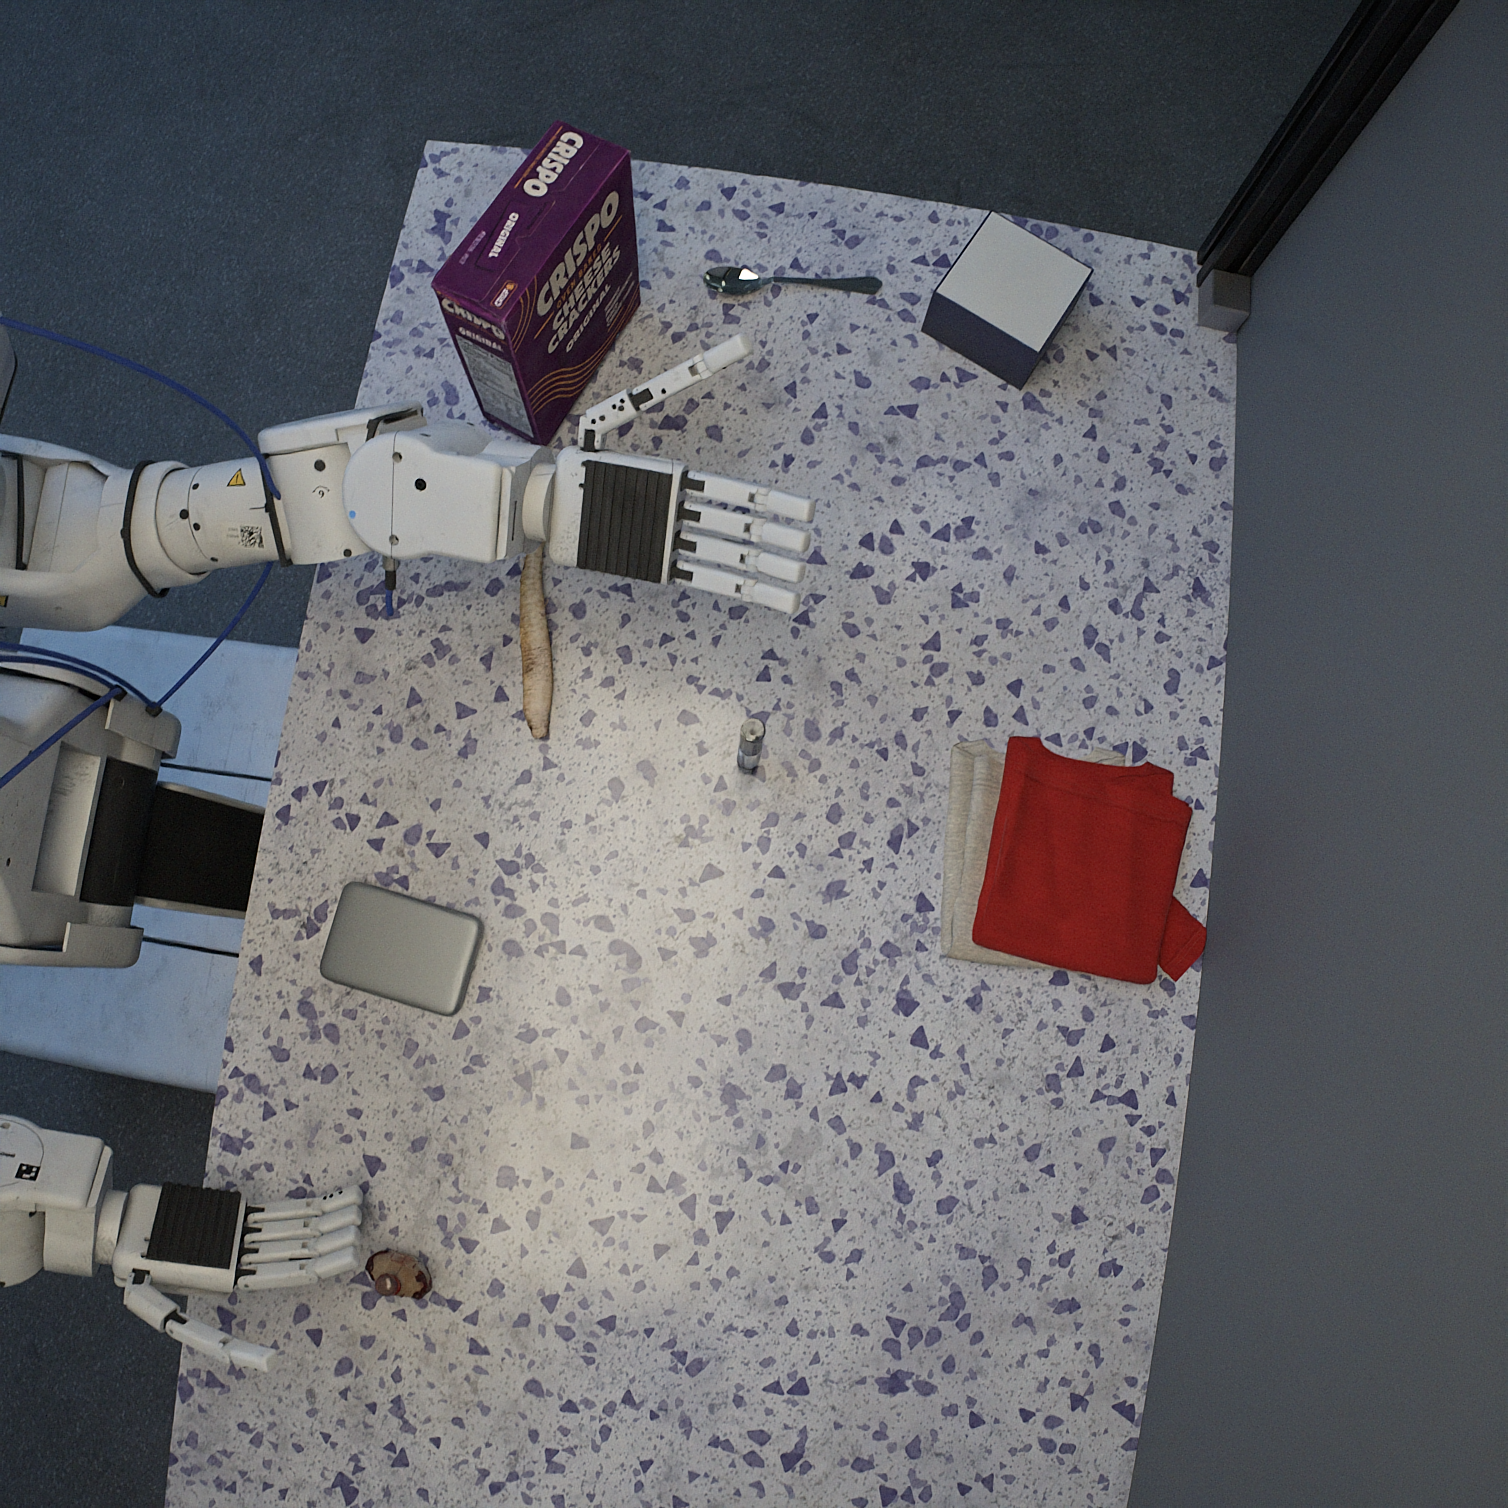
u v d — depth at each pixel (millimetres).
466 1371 863
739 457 981
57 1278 1574
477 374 886
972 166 1888
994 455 988
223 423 1782
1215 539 982
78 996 1274
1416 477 681
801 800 938
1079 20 1948
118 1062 1264
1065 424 995
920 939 924
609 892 923
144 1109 1618
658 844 930
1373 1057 648
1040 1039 914
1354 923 696
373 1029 902
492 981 910
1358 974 681
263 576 855
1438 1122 571
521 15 1917
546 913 919
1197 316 1016
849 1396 867
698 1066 904
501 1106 895
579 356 922
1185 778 949
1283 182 855
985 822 923
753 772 941
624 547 772
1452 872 597
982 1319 879
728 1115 899
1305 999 744
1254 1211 759
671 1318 874
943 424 991
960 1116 903
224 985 1281
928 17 1937
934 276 1014
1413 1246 570
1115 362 1006
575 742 941
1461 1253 528
